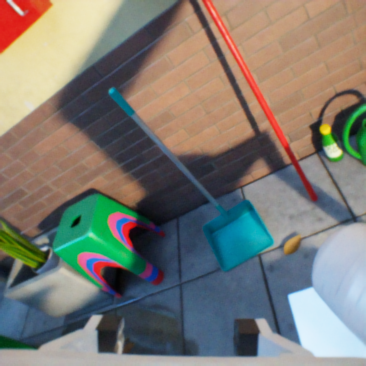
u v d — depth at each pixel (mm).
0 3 852
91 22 1015
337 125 1363
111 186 1541
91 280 1485
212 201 1346
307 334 607
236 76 1177
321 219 1243
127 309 1530
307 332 610
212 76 1171
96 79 1153
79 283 1510
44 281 1482
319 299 635
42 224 1714
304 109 1296
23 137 1312
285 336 1055
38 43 1048
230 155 1446
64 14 991
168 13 1011
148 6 992
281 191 1439
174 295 1424
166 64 1129
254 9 1016
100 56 1095
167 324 1352
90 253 1352
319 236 1206
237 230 1440
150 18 1018
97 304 1670
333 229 1191
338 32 1080
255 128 1348
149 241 1741
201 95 1223
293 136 1391
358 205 1189
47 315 1853
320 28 1068
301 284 1134
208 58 1126
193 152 1420
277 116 1316
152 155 1418
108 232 1352
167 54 1105
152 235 1758
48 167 1437
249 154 1449
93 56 1093
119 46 1075
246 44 1096
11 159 1388
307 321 622
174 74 1157
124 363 95
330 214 1234
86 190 1550
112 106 1234
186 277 1446
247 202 1419
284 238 1285
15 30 902
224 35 948
